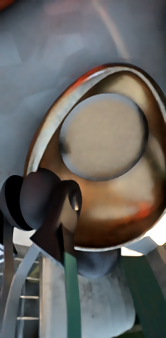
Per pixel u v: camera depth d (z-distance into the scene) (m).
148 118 0.099
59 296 1.391
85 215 0.118
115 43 0.074
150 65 0.083
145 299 0.982
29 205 0.070
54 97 0.091
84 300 1.467
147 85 0.072
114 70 0.065
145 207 0.119
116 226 0.116
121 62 0.066
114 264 0.122
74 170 0.118
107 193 0.127
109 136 0.105
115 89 0.086
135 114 0.098
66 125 0.097
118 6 0.060
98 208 0.123
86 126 0.099
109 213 0.123
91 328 1.206
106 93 0.088
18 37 0.066
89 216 0.119
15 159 0.112
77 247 0.096
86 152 0.110
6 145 0.104
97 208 0.123
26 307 1.809
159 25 0.067
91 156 0.113
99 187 0.127
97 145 0.108
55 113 0.072
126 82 0.081
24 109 0.092
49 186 0.078
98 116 0.096
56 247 0.052
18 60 0.074
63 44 0.072
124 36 0.072
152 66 0.084
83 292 1.557
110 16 0.064
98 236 0.109
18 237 0.173
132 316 1.506
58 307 1.273
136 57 0.080
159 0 0.057
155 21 0.065
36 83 0.084
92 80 0.067
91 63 0.081
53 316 1.166
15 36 0.065
